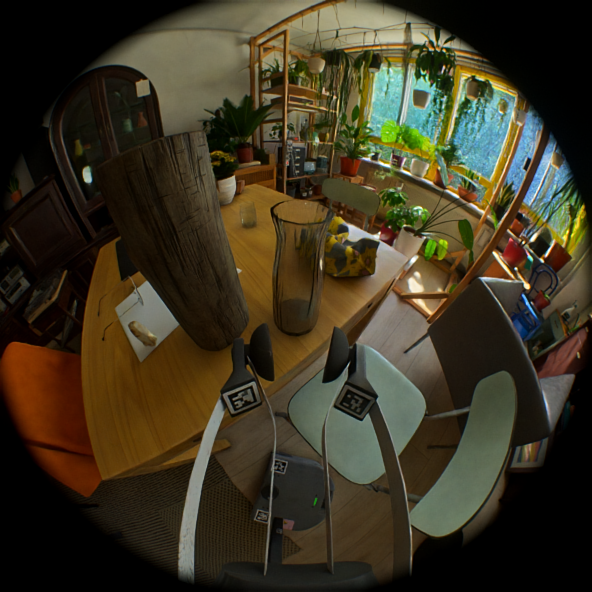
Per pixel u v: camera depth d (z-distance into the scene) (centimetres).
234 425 75.3
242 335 30.0
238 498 48.8
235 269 23.7
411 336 110.8
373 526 35.5
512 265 79.5
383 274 41.4
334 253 39.1
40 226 47.2
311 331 30.9
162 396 21.6
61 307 62.6
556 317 54.5
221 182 58.5
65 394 28.0
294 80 101.9
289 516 37.1
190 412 20.8
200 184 11.9
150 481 44.5
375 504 44.7
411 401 44.4
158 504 36.3
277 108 142.6
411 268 161.5
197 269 16.1
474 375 45.2
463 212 126.4
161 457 17.5
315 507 39.9
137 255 12.9
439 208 147.9
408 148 131.8
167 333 29.2
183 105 97.8
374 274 41.2
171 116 99.4
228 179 59.5
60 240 68.7
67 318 78.8
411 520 10.3
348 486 54.0
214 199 14.7
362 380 8.2
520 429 16.9
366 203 81.8
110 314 30.8
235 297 24.5
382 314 123.6
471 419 21.9
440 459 53.9
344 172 162.8
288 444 70.4
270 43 77.4
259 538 33.6
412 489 46.2
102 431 14.6
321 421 43.1
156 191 9.4
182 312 19.2
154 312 32.1
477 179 100.7
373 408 7.7
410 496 17.4
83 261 92.5
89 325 27.9
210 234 15.6
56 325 85.7
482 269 132.8
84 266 95.5
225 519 39.4
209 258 16.7
